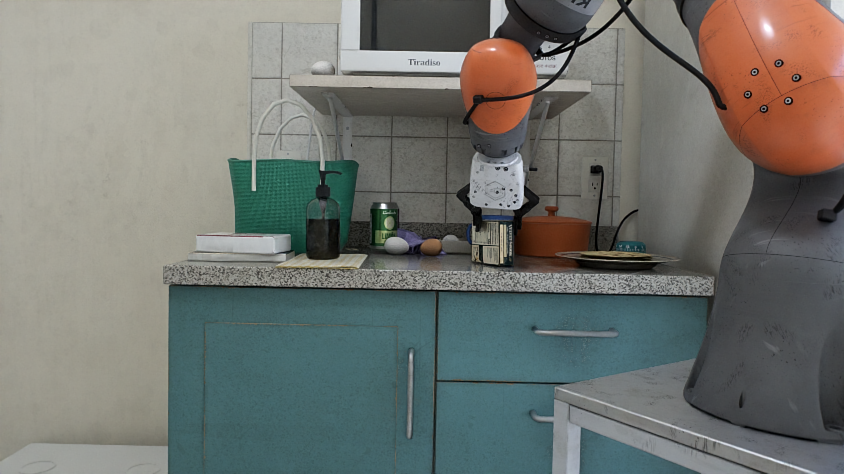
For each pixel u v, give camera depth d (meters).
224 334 1.178
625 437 0.743
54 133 1.750
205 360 1.180
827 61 0.638
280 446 1.185
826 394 0.671
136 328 1.769
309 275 1.155
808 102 0.639
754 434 0.669
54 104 1.747
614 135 1.732
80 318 1.769
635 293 1.151
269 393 1.182
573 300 1.173
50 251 1.763
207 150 1.748
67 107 1.747
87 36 1.739
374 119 1.736
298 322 1.179
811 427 0.654
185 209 1.755
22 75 1.745
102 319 1.769
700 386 0.755
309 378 1.180
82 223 1.759
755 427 0.680
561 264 1.333
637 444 0.730
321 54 1.731
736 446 0.634
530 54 1.141
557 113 1.625
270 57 1.733
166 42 1.738
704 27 0.747
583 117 1.731
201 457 1.191
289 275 1.156
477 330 1.176
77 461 1.614
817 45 0.645
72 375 1.776
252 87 1.736
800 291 0.683
